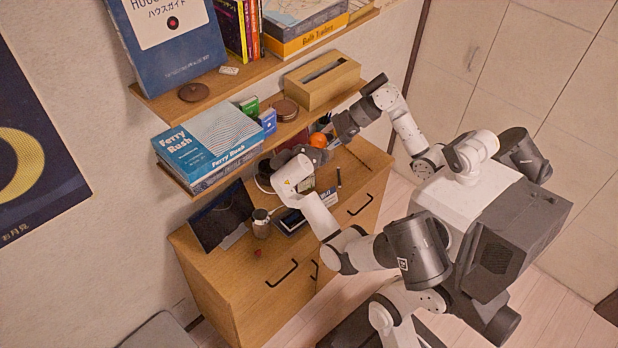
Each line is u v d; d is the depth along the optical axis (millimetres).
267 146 1349
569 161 1905
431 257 877
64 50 908
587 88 1686
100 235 1289
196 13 1021
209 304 1689
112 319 1574
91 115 1041
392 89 1287
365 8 1327
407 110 1343
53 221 1134
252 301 1528
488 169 1024
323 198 1591
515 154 1073
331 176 1725
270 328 1857
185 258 1468
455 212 930
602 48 1573
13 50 835
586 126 1768
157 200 1390
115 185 1222
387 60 2035
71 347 1488
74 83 964
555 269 2297
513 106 1955
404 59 2167
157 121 1204
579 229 2057
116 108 1082
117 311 1569
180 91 1047
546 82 1788
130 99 1098
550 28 1664
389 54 2015
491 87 1983
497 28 1813
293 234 1528
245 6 1031
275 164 1177
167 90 1044
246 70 1127
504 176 1002
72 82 960
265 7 1154
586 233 2042
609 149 1752
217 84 1083
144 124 1176
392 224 894
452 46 2013
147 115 1167
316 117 1458
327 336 1902
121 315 1601
